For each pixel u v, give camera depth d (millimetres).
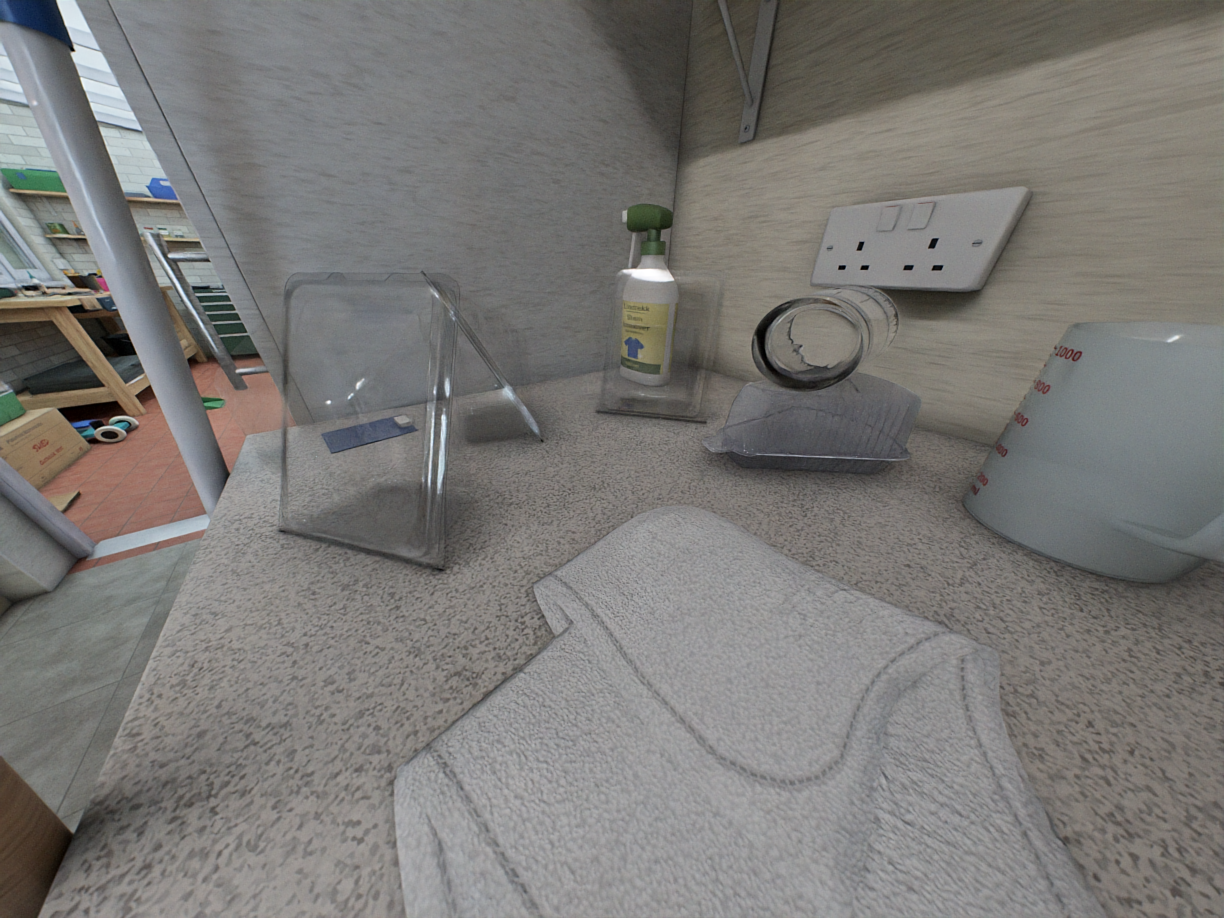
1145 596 192
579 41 404
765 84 417
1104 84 251
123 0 248
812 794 113
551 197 461
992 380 341
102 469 1872
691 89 489
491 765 124
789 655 139
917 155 336
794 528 242
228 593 194
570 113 431
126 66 261
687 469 313
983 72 291
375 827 113
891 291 382
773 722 128
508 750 128
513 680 150
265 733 136
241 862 107
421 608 186
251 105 298
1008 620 179
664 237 585
